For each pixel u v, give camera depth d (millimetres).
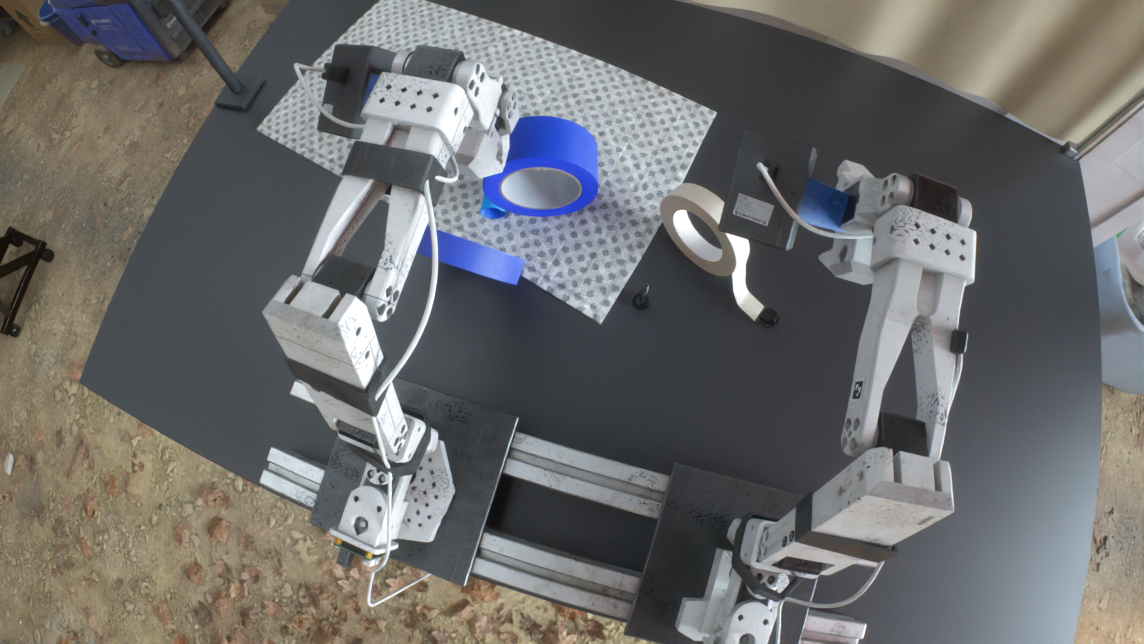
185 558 1163
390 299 273
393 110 270
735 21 681
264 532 1193
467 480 457
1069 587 437
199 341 546
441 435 469
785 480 495
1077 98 546
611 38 668
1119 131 568
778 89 641
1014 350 529
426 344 543
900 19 596
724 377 528
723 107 631
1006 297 550
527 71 646
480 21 678
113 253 1454
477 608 1145
